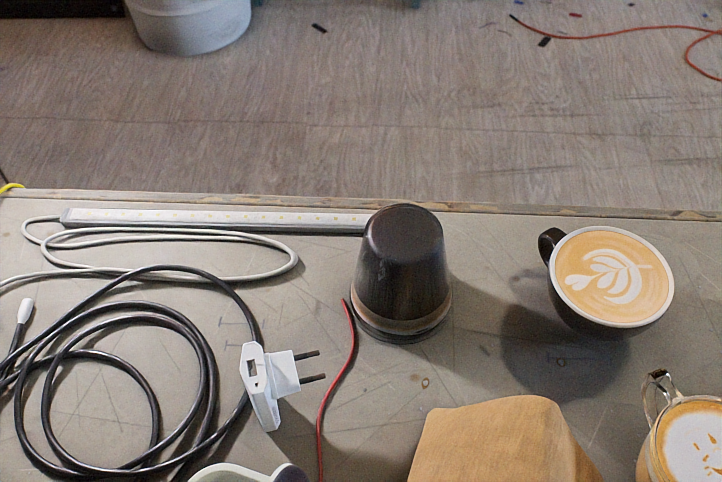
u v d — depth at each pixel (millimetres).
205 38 2064
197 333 524
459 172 1740
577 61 2030
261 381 431
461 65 2030
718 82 1953
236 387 500
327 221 588
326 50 2098
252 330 525
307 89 1976
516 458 384
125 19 2253
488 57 2053
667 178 1707
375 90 1964
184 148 1829
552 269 491
